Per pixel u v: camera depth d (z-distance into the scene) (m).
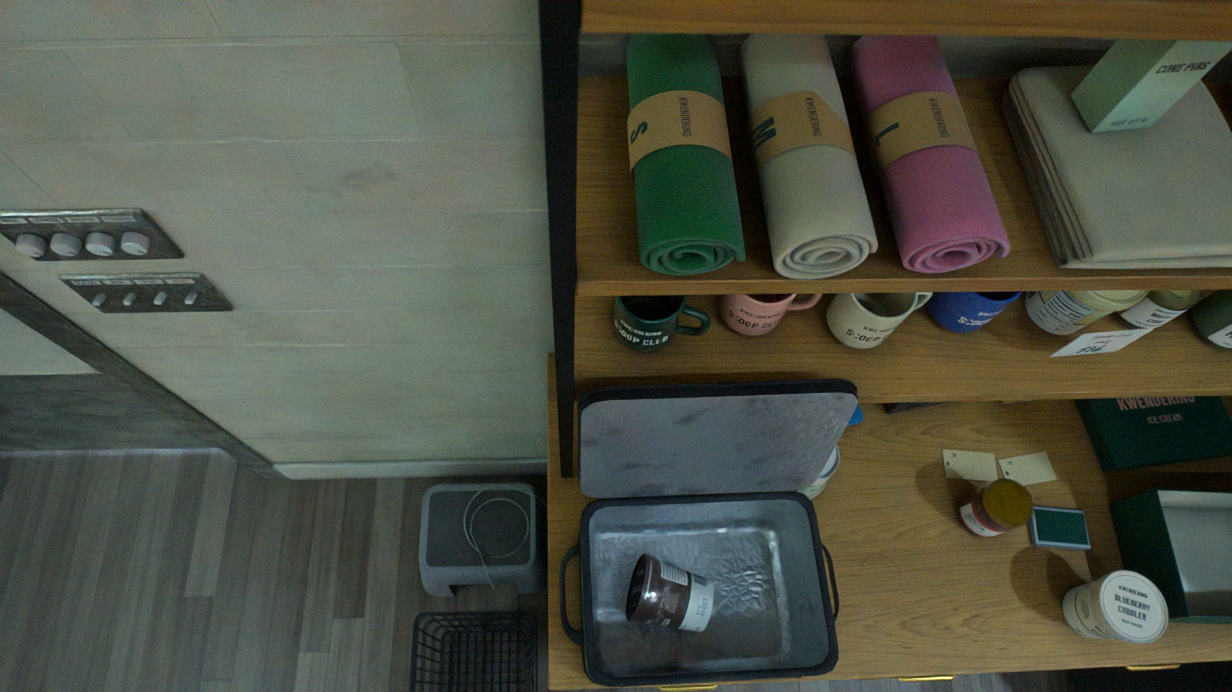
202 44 0.663
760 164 0.594
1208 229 0.597
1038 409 1.268
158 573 1.965
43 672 1.853
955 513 1.188
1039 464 1.225
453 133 0.785
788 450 0.924
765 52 0.622
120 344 1.248
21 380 1.568
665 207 0.550
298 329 1.214
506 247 0.999
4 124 0.746
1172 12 0.355
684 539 1.149
